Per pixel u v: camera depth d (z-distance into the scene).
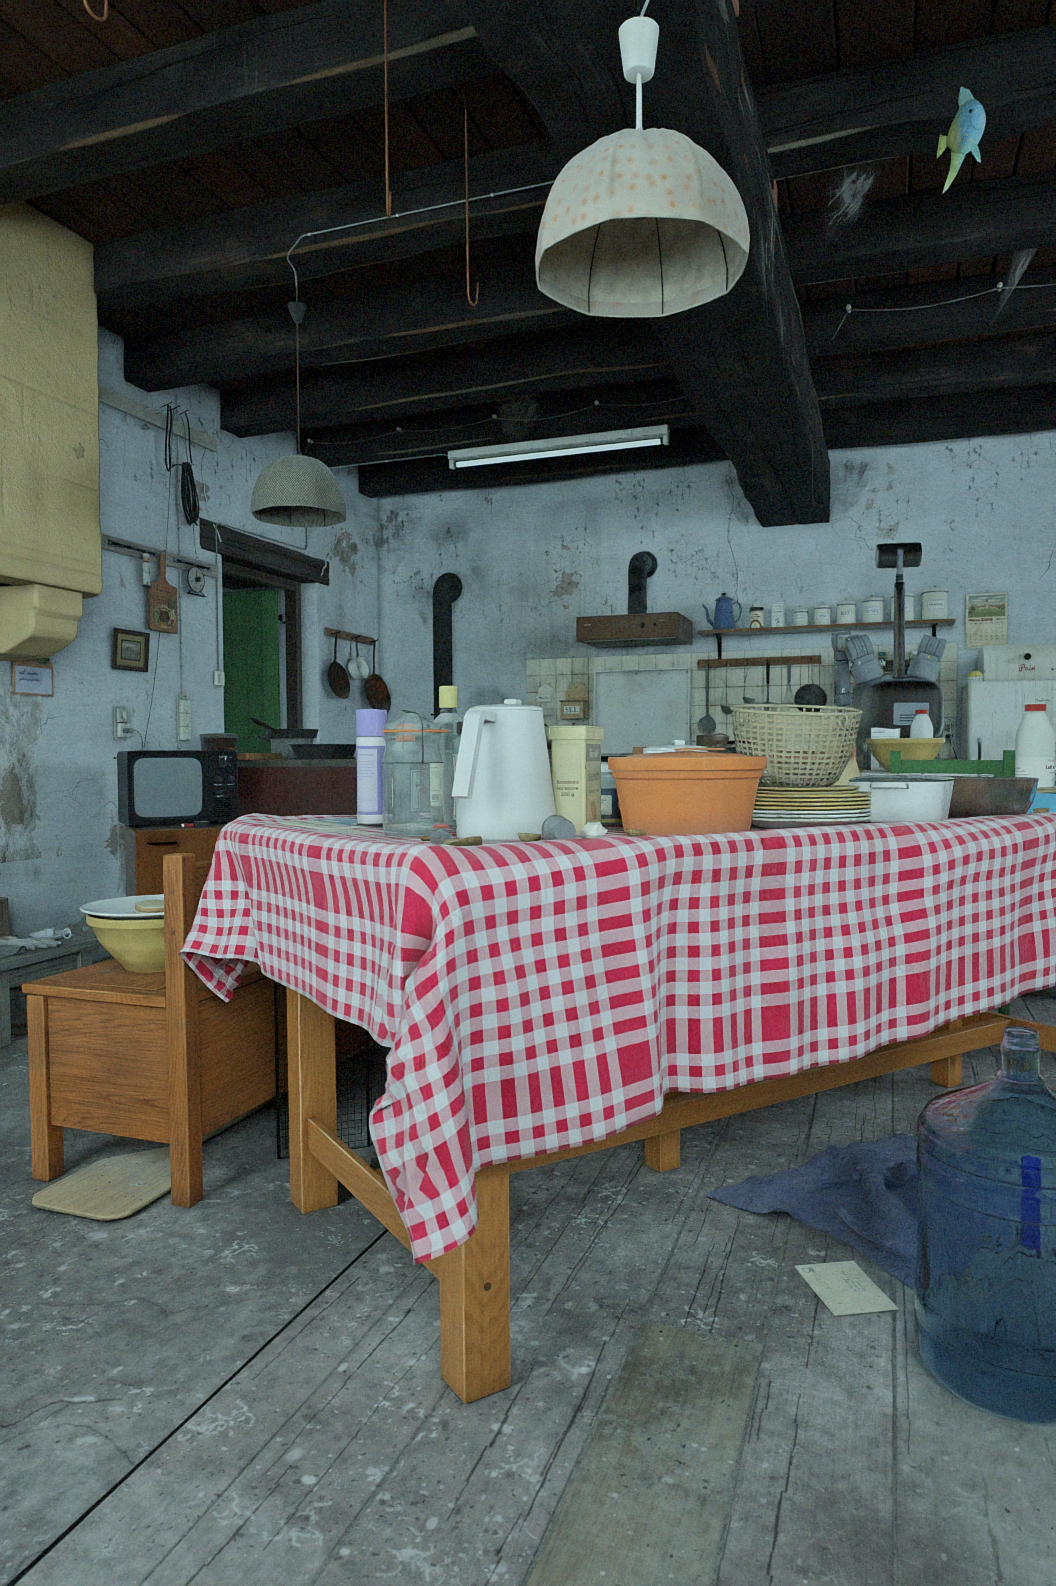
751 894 1.499
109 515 4.380
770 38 2.593
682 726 5.982
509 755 1.504
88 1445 1.271
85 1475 1.216
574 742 1.599
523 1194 2.007
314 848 1.489
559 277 1.862
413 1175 1.183
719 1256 1.754
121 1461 1.242
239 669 6.043
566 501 6.246
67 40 2.576
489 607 6.450
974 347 4.540
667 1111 1.987
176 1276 1.691
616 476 6.127
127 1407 1.348
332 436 5.683
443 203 3.139
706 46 1.937
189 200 3.337
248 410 5.051
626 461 5.823
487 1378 1.366
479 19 1.767
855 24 2.536
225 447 5.146
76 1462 1.239
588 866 1.318
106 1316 1.569
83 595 3.678
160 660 4.701
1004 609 5.405
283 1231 1.852
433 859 1.229
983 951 1.778
